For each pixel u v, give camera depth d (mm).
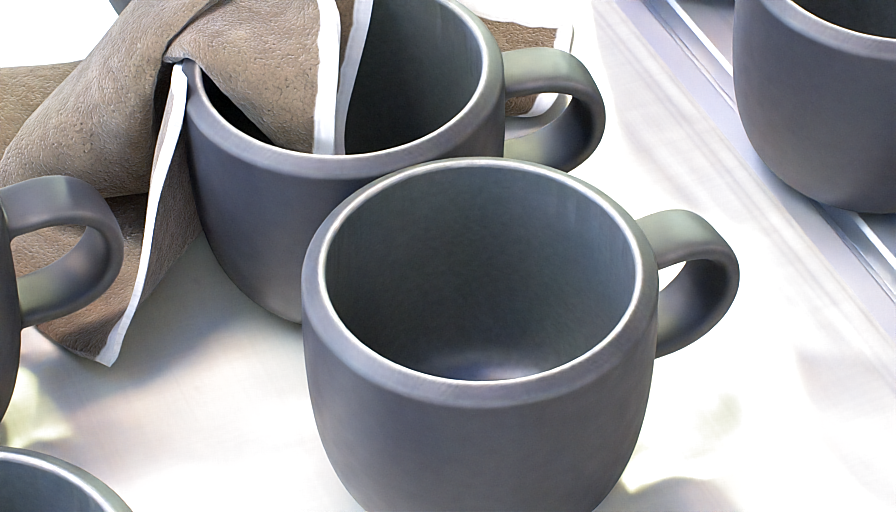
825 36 664
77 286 650
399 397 563
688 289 644
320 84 644
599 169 734
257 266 653
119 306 680
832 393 663
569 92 670
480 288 651
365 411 574
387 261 633
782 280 697
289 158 622
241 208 639
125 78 664
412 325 652
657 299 585
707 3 800
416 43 690
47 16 794
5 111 716
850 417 656
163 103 692
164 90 692
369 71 705
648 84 766
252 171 626
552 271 639
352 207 606
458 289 651
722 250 621
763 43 684
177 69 650
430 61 692
